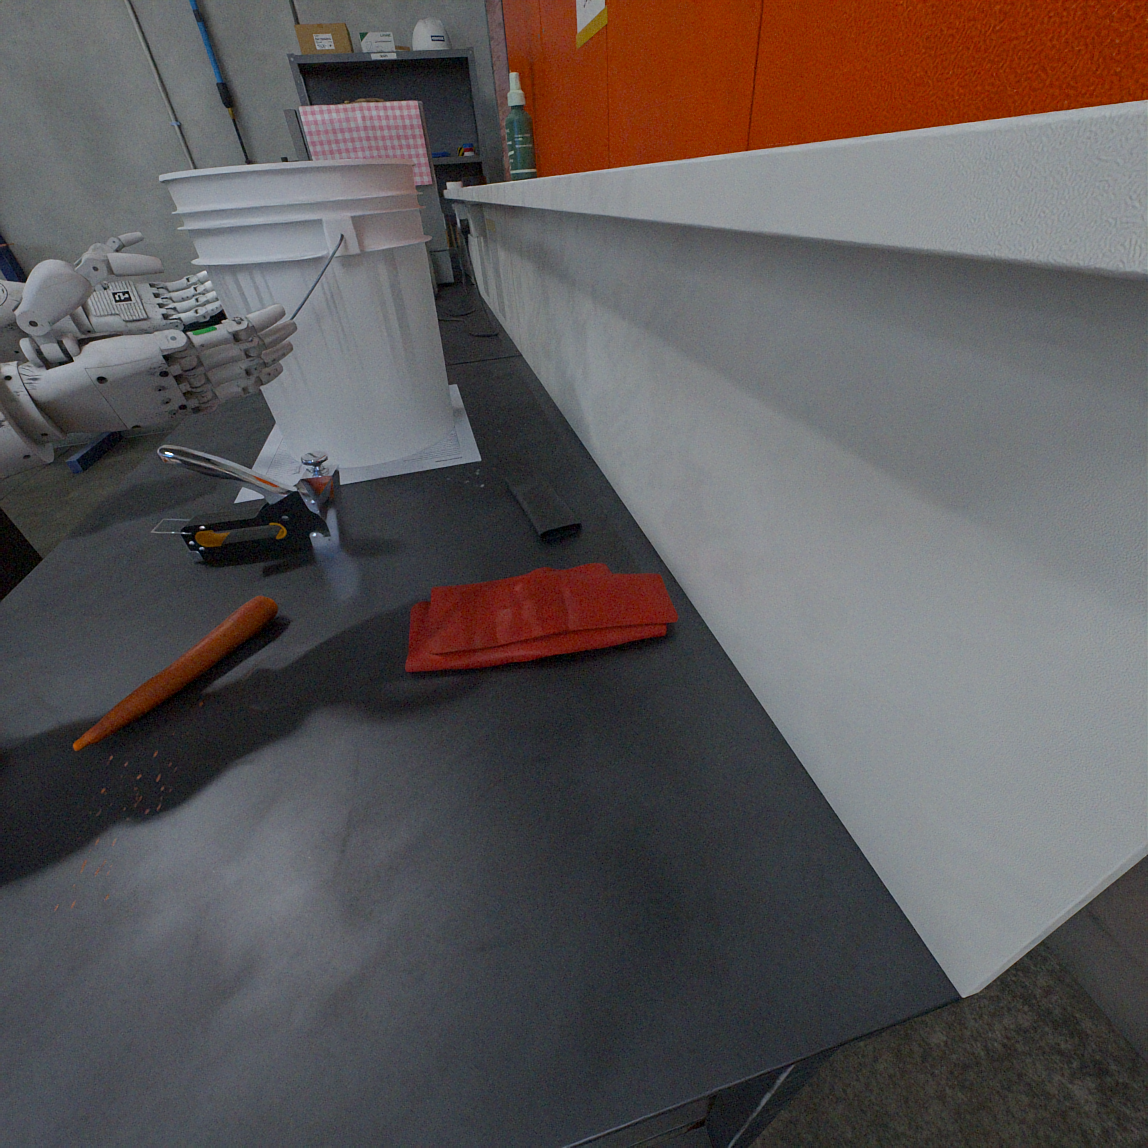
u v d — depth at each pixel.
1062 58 0.342
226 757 0.383
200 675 0.447
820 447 0.268
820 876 0.293
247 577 0.567
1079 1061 0.868
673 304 0.400
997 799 0.207
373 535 0.620
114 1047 0.253
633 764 0.357
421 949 0.278
